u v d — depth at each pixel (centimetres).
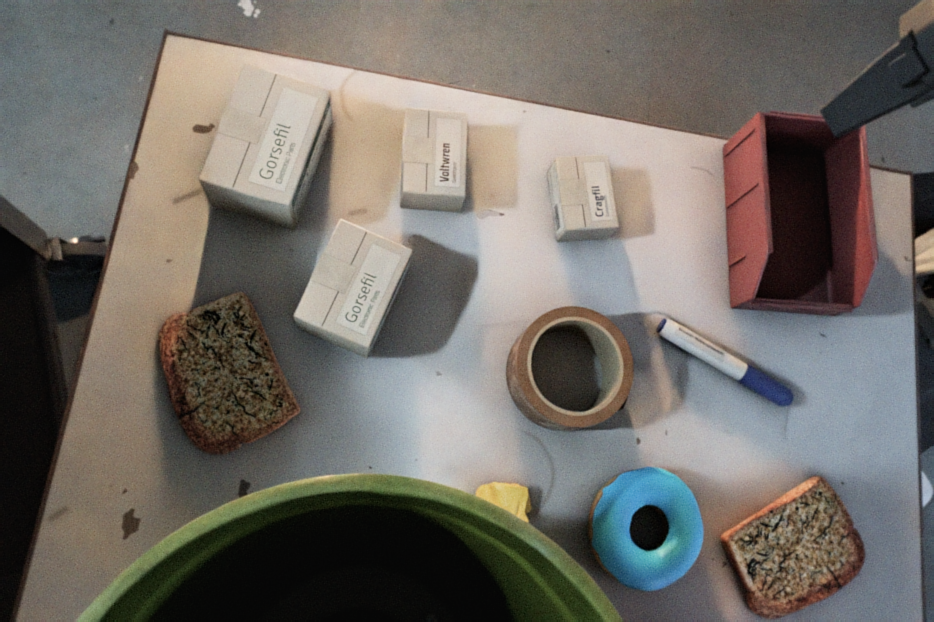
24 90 144.7
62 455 60.9
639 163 75.1
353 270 63.0
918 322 130.3
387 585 61.9
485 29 163.1
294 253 67.7
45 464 112.0
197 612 47.0
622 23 168.7
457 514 40.5
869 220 68.9
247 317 64.4
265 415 63.0
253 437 62.4
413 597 61.9
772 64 172.2
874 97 43.5
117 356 63.4
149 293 65.0
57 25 148.8
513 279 70.3
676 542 63.5
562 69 163.6
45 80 145.8
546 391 68.2
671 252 73.4
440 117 68.7
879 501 70.5
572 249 71.9
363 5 160.0
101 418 62.0
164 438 62.4
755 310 73.2
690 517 64.1
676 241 73.7
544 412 62.8
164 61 70.2
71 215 140.4
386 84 73.0
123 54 149.4
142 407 62.7
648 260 72.8
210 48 71.2
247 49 71.7
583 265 71.6
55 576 58.8
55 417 113.1
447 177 67.3
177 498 61.5
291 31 156.0
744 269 70.4
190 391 62.6
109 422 62.0
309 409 64.7
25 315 116.5
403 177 66.8
